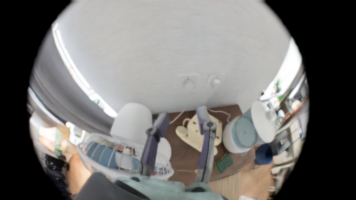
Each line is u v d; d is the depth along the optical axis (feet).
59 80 0.275
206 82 1.061
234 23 0.344
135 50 0.663
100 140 2.446
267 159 1.192
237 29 0.388
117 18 0.340
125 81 0.977
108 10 0.229
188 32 0.542
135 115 0.544
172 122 1.442
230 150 0.890
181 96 1.312
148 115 0.638
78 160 2.677
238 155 0.883
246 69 0.804
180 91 1.214
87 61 0.591
